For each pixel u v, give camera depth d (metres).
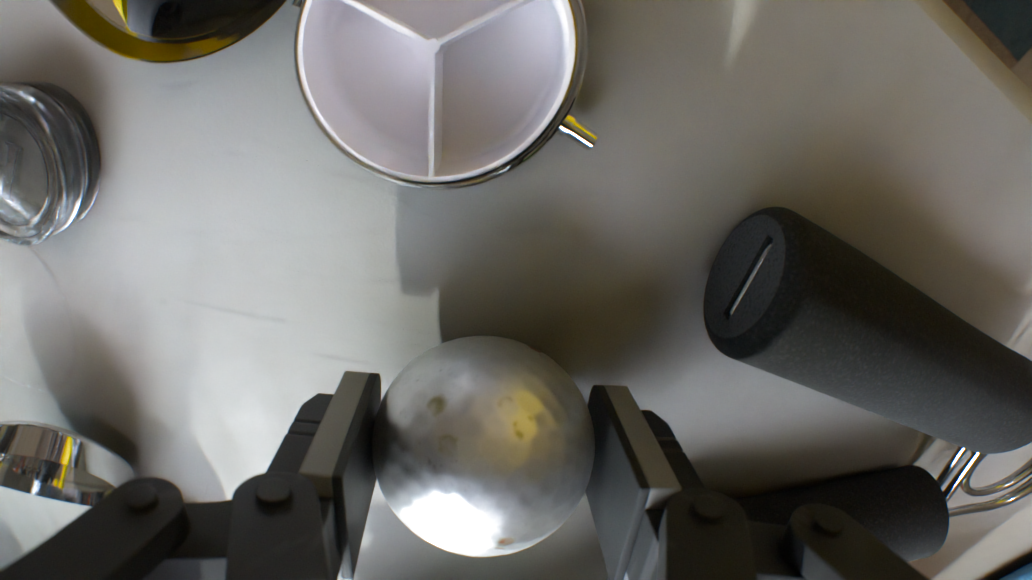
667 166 0.101
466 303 0.114
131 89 0.092
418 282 0.112
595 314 0.115
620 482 0.086
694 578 0.057
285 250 0.109
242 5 0.080
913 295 0.090
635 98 0.096
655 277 0.112
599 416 0.104
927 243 0.107
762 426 0.130
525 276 0.111
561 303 0.114
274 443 0.132
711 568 0.059
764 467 0.137
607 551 0.089
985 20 0.700
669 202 0.105
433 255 0.109
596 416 0.106
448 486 0.083
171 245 0.108
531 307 0.115
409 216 0.106
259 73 0.092
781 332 0.083
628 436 0.090
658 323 0.116
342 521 0.076
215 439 0.132
